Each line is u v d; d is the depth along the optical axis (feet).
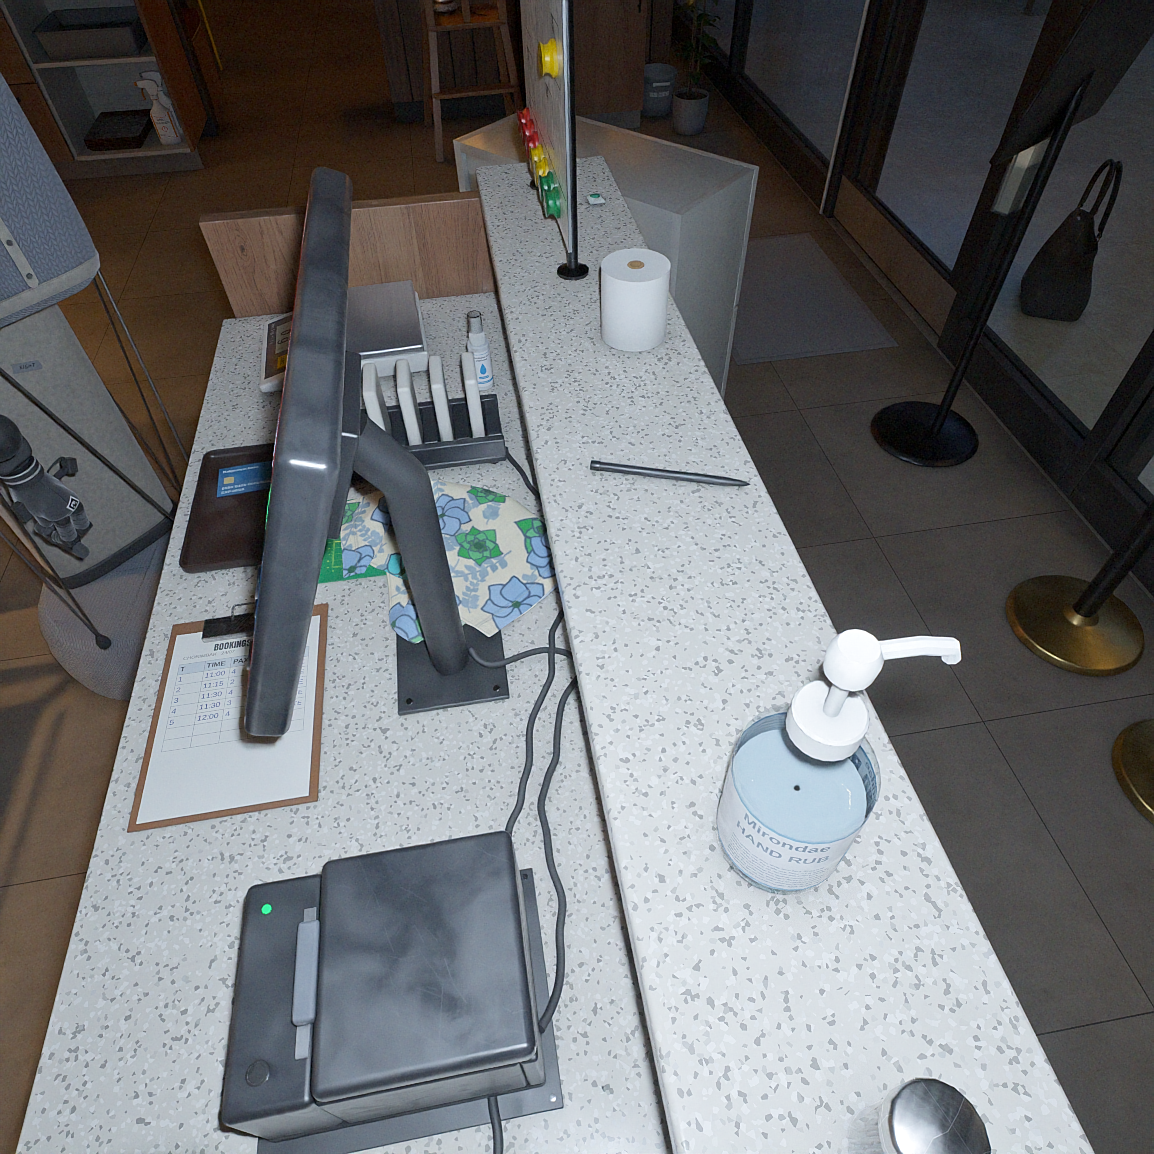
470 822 2.229
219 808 2.258
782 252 10.631
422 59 13.434
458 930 1.645
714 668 1.853
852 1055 1.328
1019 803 5.400
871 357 8.977
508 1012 1.542
